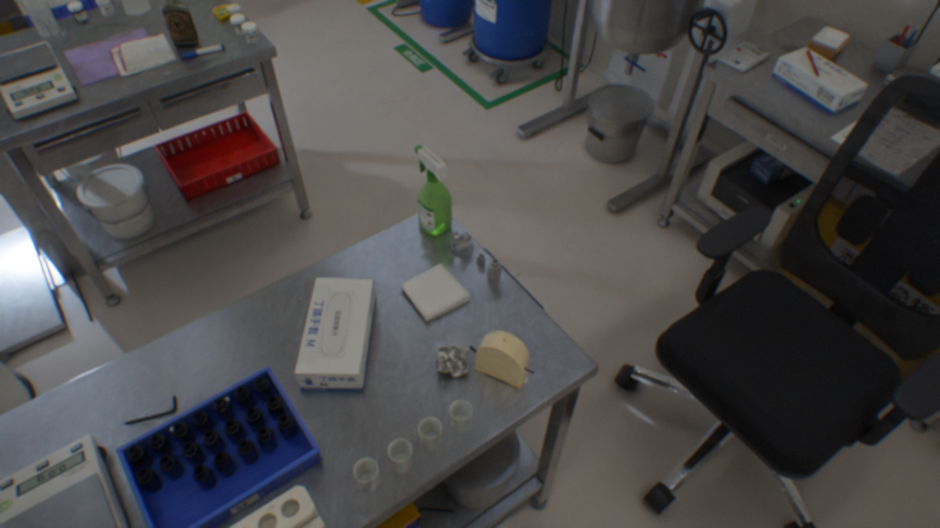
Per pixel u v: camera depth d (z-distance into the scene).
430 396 1.288
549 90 3.324
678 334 1.731
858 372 1.636
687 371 1.694
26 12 3.114
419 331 1.390
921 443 2.065
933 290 1.613
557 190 2.839
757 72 2.105
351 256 1.531
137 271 2.546
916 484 1.979
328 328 1.311
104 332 2.360
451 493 1.728
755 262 2.380
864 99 2.010
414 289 1.444
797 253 1.865
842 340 1.698
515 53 3.238
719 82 2.119
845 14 2.263
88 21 2.233
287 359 1.347
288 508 1.124
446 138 3.078
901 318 1.689
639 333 2.344
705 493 1.967
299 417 1.209
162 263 2.572
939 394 1.380
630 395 2.182
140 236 2.394
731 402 1.613
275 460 1.198
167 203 2.507
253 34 2.171
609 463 2.028
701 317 1.749
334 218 2.732
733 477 1.998
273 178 2.599
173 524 1.125
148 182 2.584
